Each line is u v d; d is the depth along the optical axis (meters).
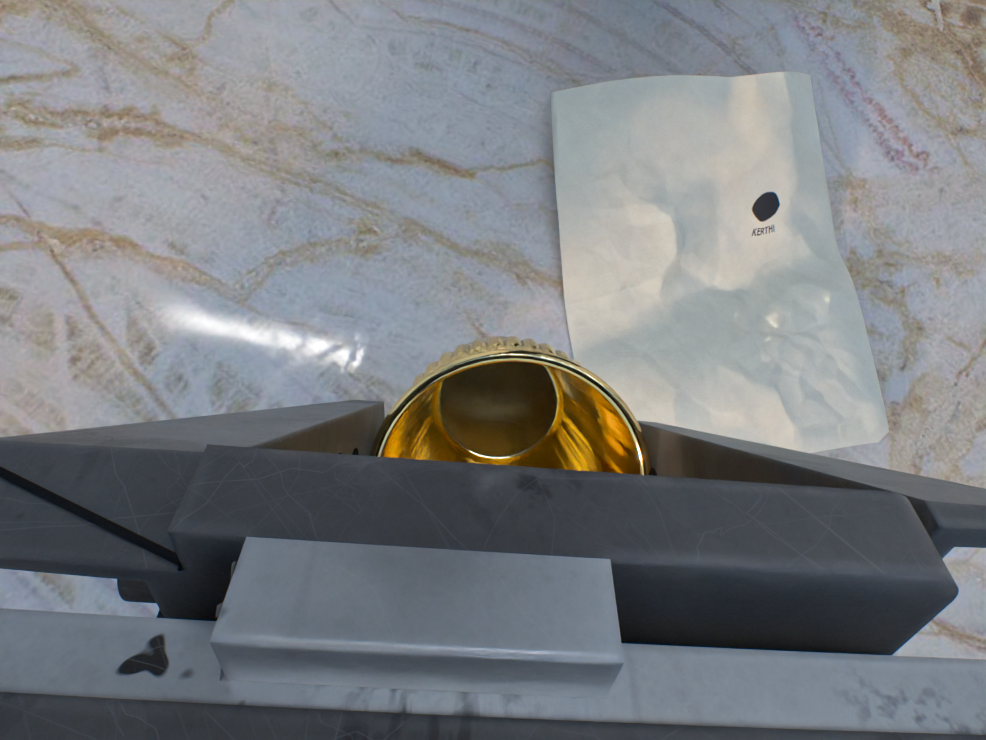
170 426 0.065
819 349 0.283
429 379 0.117
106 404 0.262
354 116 0.291
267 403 0.269
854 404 0.284
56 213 0.270
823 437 0.284
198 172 0.279
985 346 0.310
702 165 0.281
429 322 0.282
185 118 0.282
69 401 0.261
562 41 0.307
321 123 0.289
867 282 0.308
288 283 0.277
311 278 0.278
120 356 0.265
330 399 0.272
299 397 0.271
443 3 0.303
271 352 0.272
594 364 0.282
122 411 0.262
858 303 0.296
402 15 0.300
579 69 0.306
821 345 0.283
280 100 0.288
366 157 0.289
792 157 0.292
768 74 0.287
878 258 0.310
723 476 0.092
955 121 0.326
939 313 0.310
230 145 0.283
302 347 0.274
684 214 0.283
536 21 0.307
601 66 0.308
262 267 0.277
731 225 0.293
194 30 0.288
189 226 0.276
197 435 0.059
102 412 0.261
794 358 0.281
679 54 0.313
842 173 0.314
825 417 0.282
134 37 0.284
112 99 0.280
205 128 0.282
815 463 0.078
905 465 0.297
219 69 0.287
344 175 0.286
